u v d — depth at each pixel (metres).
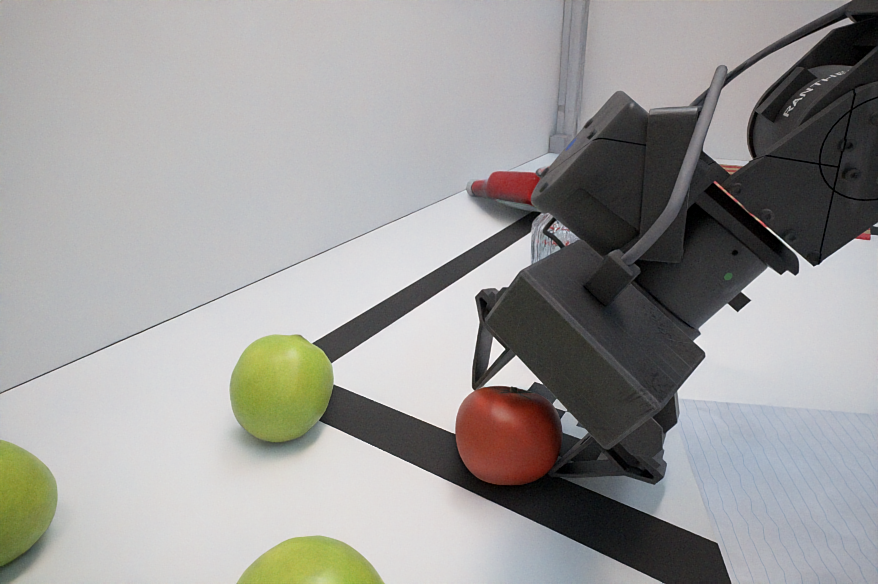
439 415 0.401
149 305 0.534
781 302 0.546
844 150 0.230
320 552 0.216
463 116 0.926
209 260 0.579
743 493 0.325
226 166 0.572
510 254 0.687
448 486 0.338
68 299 0.474
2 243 0.427
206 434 0.391
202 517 0.323
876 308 0.529
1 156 0.416
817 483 0.331
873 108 0.225
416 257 0.688
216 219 0.575
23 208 0.433
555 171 0.290
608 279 0.200
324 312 0.558
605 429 0.197
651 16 1.110
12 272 0.436
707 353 0.466
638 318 0.208
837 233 0.246
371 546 0.301
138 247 0.514
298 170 0.653
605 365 0.189
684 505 0.320
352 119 0.710
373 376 0.450
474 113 0.953
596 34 1.178
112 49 0.462
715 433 0.374
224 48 0.544
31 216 0.439
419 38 0.788
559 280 0.205
